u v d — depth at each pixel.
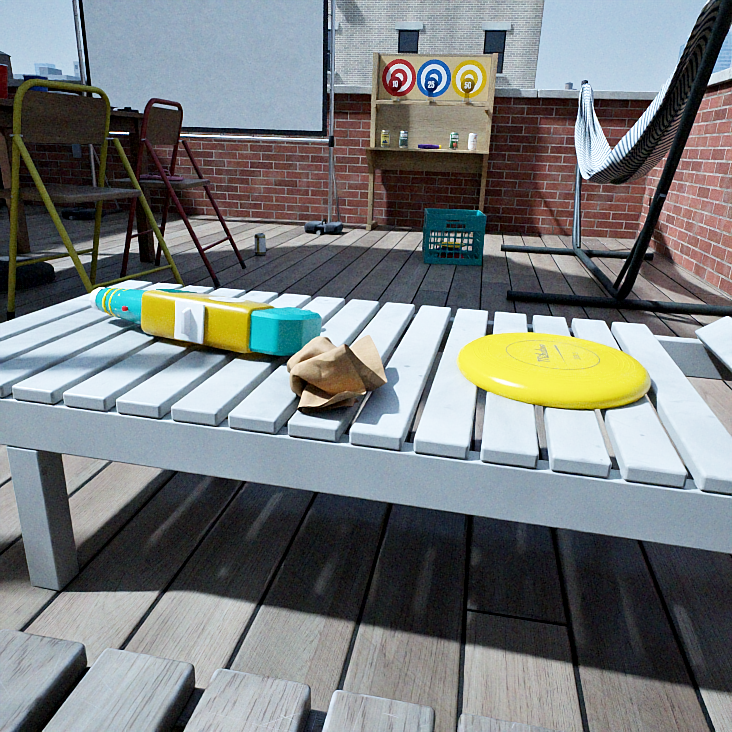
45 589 0.901
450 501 0.706
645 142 2.451
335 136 5.032
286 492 1.173
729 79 3.181
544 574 0.970
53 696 0.367
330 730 0.342
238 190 5.328
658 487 0.647
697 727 0.719
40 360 0.885
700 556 1.028
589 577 0.968
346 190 5.158
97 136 2.252
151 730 0.338
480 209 4.918
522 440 0.693
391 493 0.720
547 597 0.920
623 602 0.916
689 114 1.938
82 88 2.102
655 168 4.514
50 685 0.365
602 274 3.055
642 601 0.920
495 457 0.676
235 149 5.217
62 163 5.546
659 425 0.744
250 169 5.249
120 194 2.178
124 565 0.957
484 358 0.870
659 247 4.227
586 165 3.530
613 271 3.508
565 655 0.816
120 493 1.151
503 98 4.712
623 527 0.670
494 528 1.084
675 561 1.013
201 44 4.558
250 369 0.879
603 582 0.958
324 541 1.032
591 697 0.754
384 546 1.025
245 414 0.734
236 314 0.896
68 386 0.810
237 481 1.205
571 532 1.081
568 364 0.853
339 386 0.740
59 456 0.863
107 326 1.055
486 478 0.687
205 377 0.865
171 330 0.952
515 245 4.054
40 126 2.005
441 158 4.906
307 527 1.068
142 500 1.131
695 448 0.688
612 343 1.060
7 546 0.996
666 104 2.217
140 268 3.140
